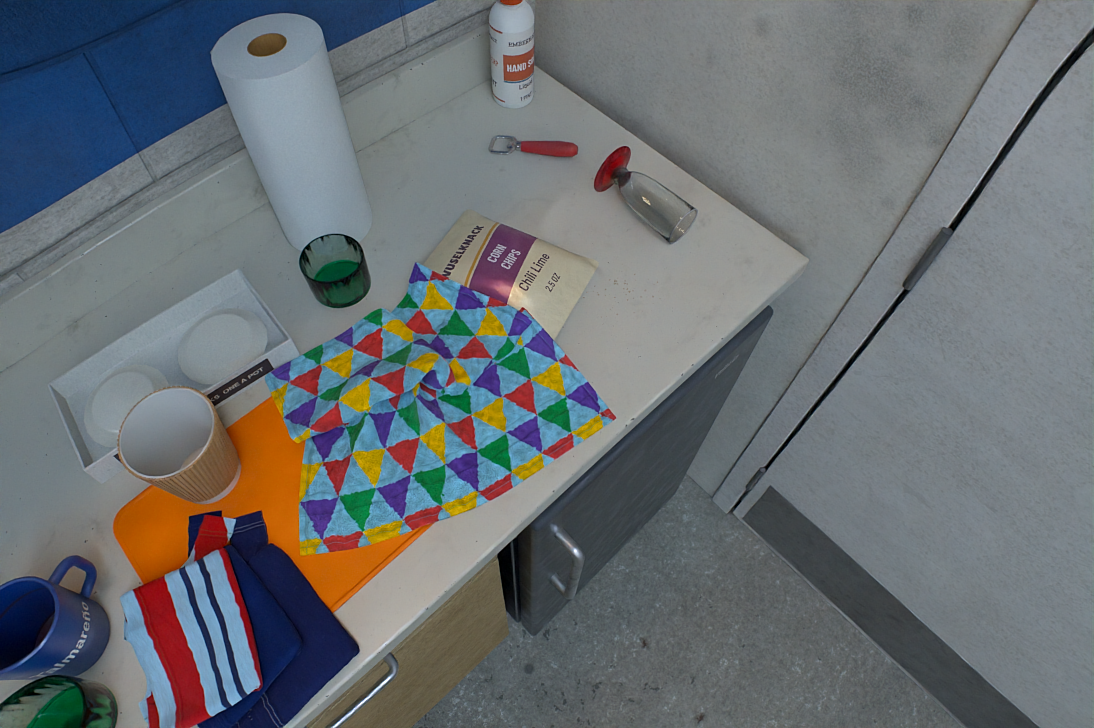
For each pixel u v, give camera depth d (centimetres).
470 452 75.2
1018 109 62.9
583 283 87.1
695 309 88.1
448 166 100.6
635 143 104.6
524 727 141.2
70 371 75.7
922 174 76.8
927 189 76.8
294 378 80.0
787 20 78.2
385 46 95.0
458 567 69.6
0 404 77.2
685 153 104.7
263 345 81.7
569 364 81.7
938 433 98.7
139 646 62.5
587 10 102.2
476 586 91.0
